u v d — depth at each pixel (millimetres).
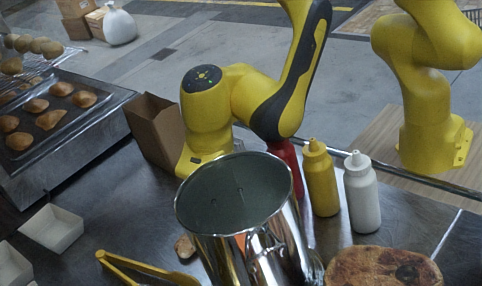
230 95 803
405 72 1014
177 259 909
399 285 621
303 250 693
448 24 885
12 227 1143
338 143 2558
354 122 2675
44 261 1007
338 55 3395
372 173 770
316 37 742
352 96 2902
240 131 2919
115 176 1206
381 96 2816
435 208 837
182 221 681
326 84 3105
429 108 1028
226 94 768
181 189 700
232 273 646
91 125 1250
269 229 608
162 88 3737
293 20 741
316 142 815
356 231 840
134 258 942
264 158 719
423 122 1056
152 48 4545
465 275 710
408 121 1090
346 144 2532
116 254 966
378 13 3814
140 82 3954
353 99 2872
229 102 788
